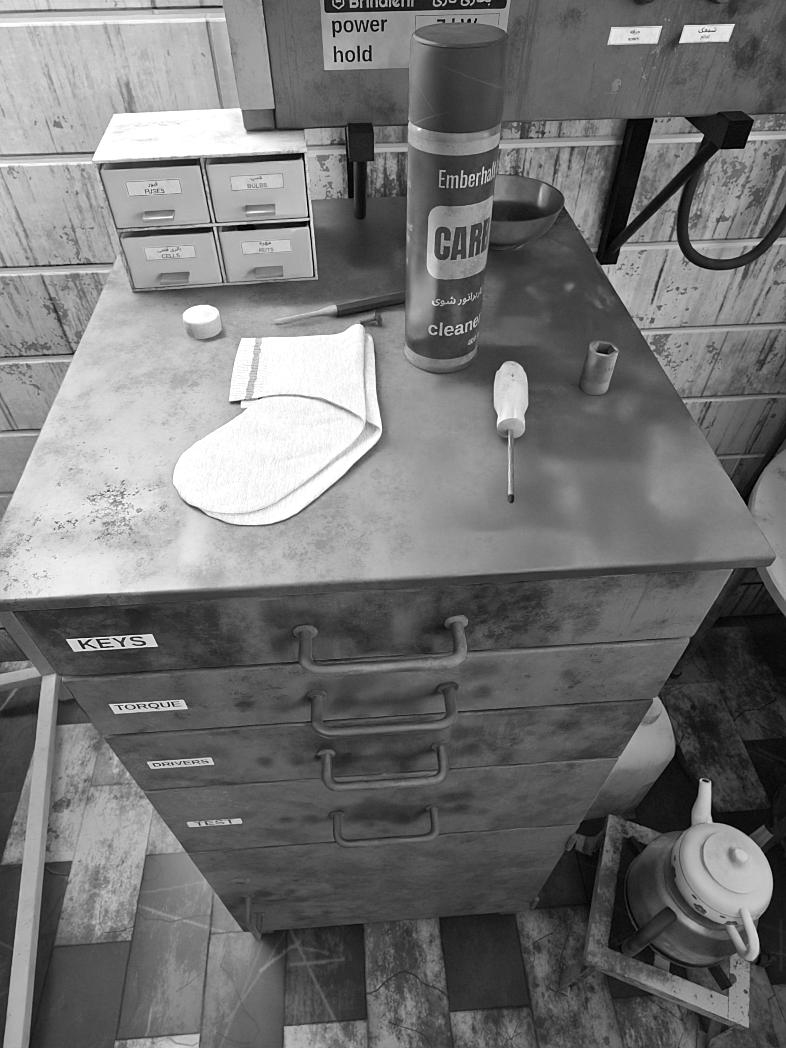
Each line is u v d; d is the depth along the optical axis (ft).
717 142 2.129
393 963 3.997
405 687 1.818
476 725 2.019
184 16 2.424
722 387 3.845
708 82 2.043
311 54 1.912
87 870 4.359
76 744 4.944
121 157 1.939
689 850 3.037
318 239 2.481
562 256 2.373
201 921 4.155
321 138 2.750
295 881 3.091
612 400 1.804
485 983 3.926
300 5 1.816
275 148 1.979
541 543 1.460
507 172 2.897
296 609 1.519
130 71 2.536
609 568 1.421
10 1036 3.422
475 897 3.528
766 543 1.455
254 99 1.990
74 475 1.620
